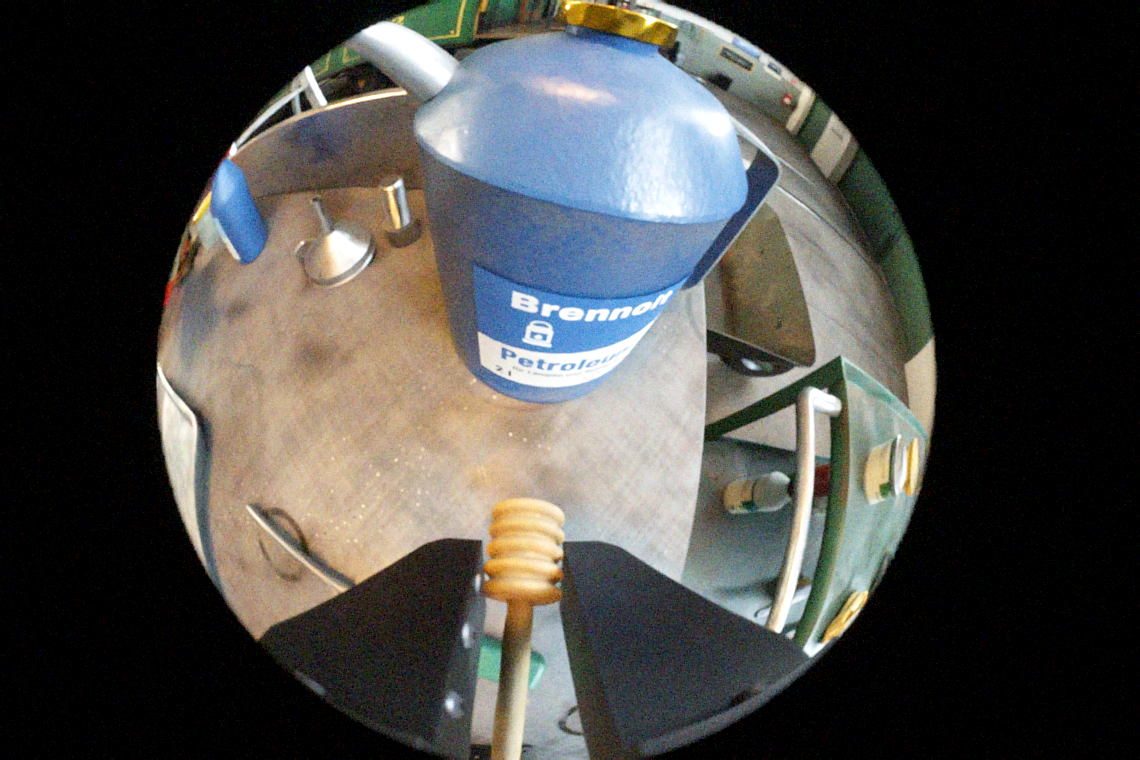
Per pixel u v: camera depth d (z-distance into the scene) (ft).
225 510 0.505
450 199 0.298
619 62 0.192
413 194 0.924
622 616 0.164
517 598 0.223
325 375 0.696
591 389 0.756
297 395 0.667
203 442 0.524
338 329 0.739
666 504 0.704
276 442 0.617
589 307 0.388
